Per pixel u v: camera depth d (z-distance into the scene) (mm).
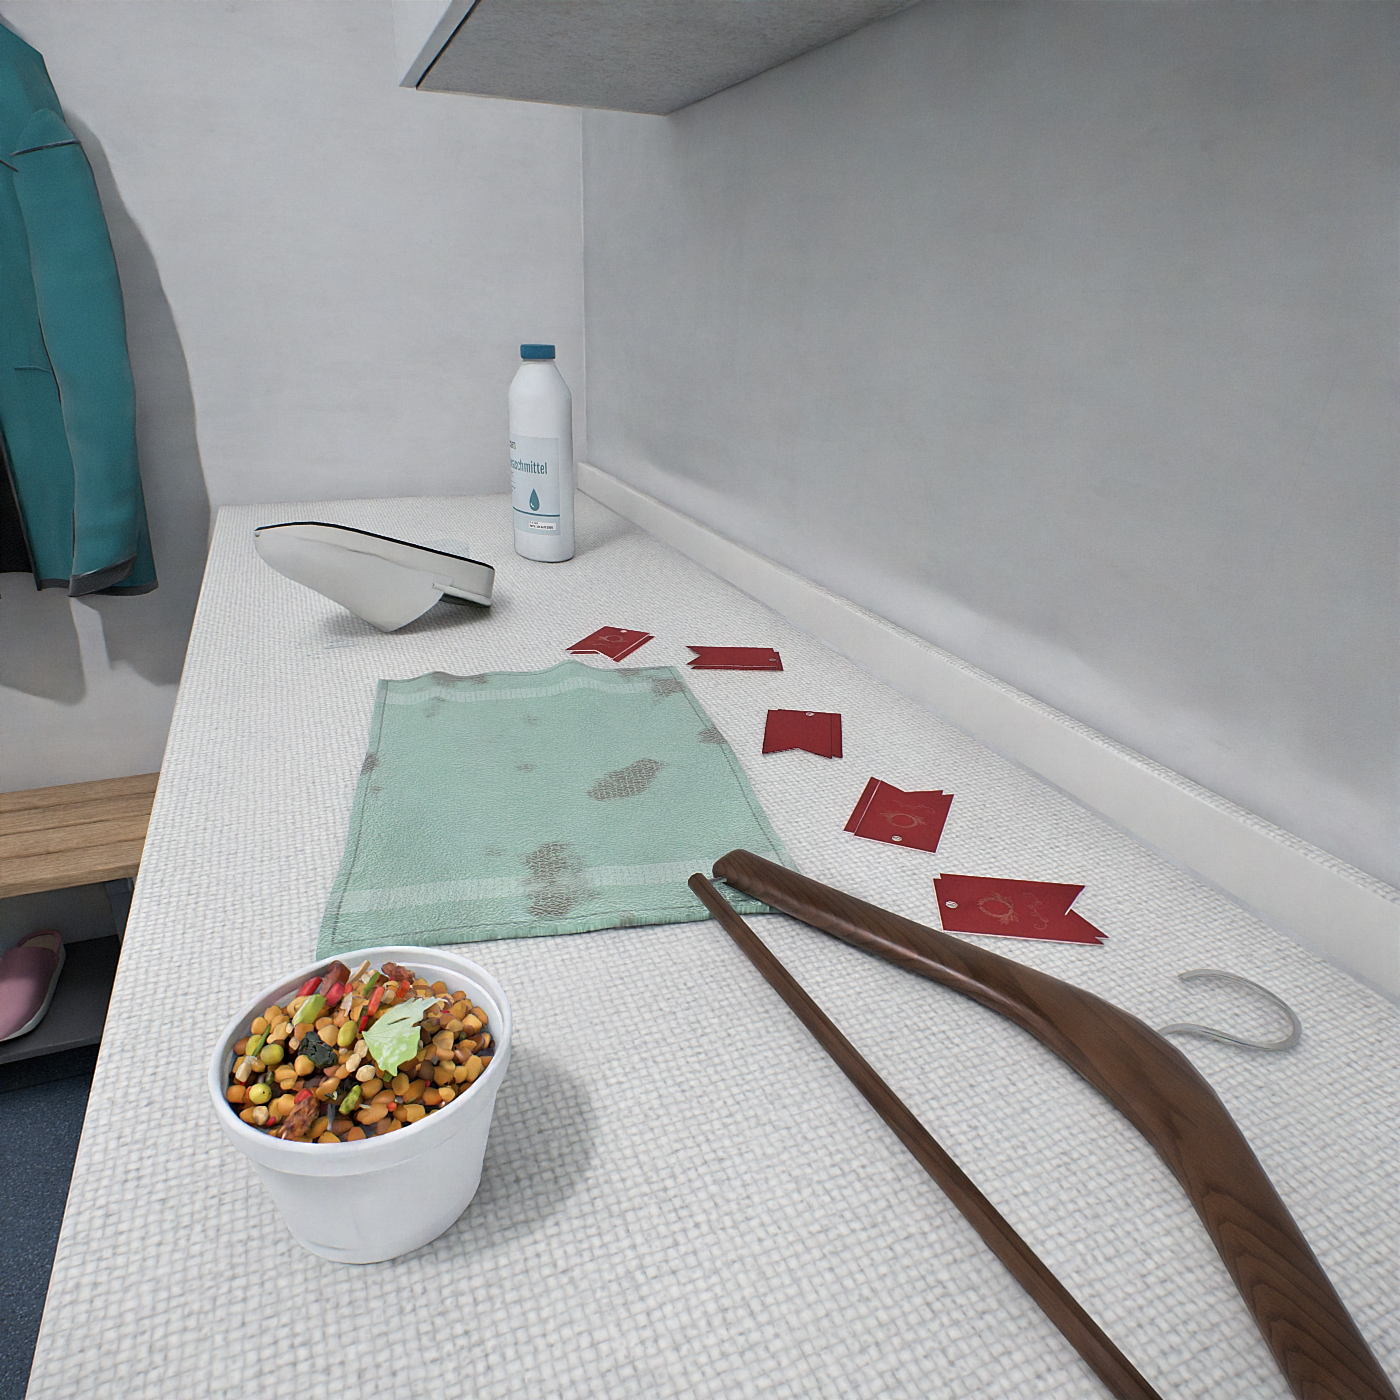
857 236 881
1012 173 692
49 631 1530
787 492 1067
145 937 511
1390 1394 294
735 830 624
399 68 1089
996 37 689
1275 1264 334
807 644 988
